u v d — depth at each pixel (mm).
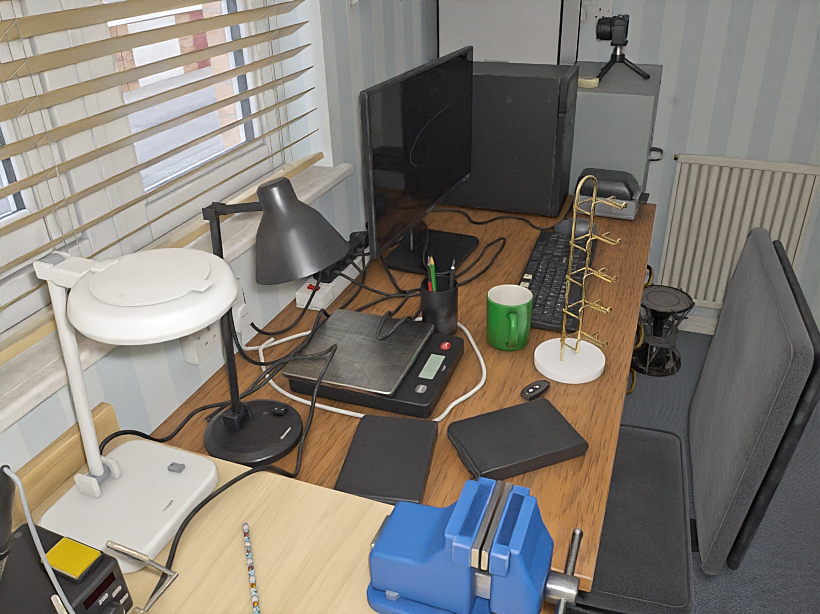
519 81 1606
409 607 677
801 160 2218
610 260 1523
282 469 905
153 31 943
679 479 1313
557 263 1468
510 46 1823
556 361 1153
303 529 788
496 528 622
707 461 1092
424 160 1436
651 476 1312
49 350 863
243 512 814
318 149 1482
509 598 629
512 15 1783
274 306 1345
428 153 1448
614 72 1993
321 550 761
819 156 2192
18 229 911
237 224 1216
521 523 626
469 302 1373
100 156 938
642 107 1735
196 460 864
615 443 991
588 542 834
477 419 1009
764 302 976
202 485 826
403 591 678
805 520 1786
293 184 1397
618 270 1479
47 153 935
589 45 2288
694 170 2274
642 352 2432
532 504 646
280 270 783
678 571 1125
